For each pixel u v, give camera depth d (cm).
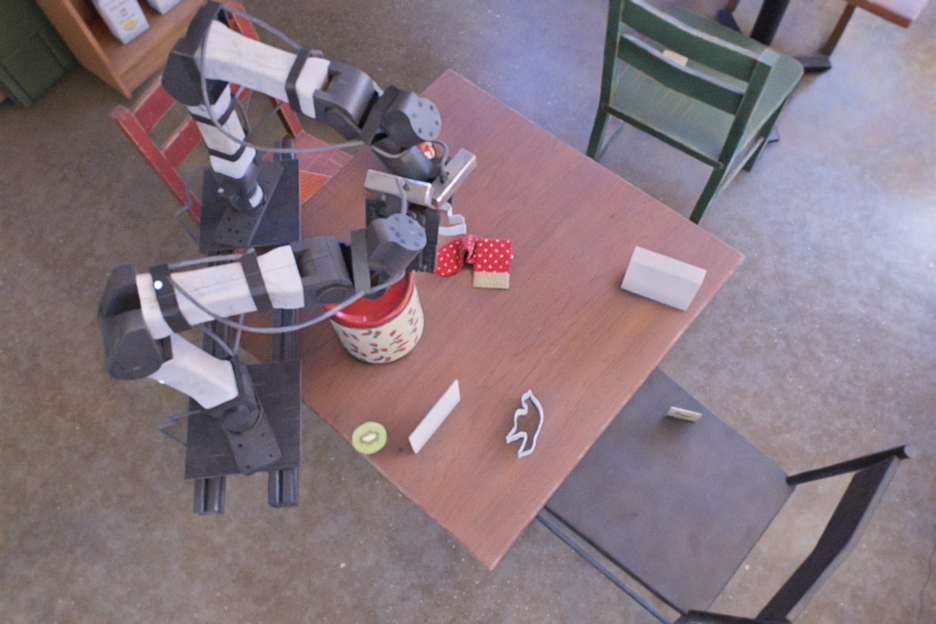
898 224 220.6
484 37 260.3
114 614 185.7
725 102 160.2
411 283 116.4
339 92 95.4
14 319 223.0
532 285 134.8
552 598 182.1
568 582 183.5
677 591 139.5
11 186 244.3
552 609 181.1
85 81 262.1
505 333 131.1
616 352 128.5
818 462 192.5
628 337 129.5
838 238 219.7
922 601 177.1
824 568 105.4
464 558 187.1
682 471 148.9
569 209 141.3
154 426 206.3
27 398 211.8
